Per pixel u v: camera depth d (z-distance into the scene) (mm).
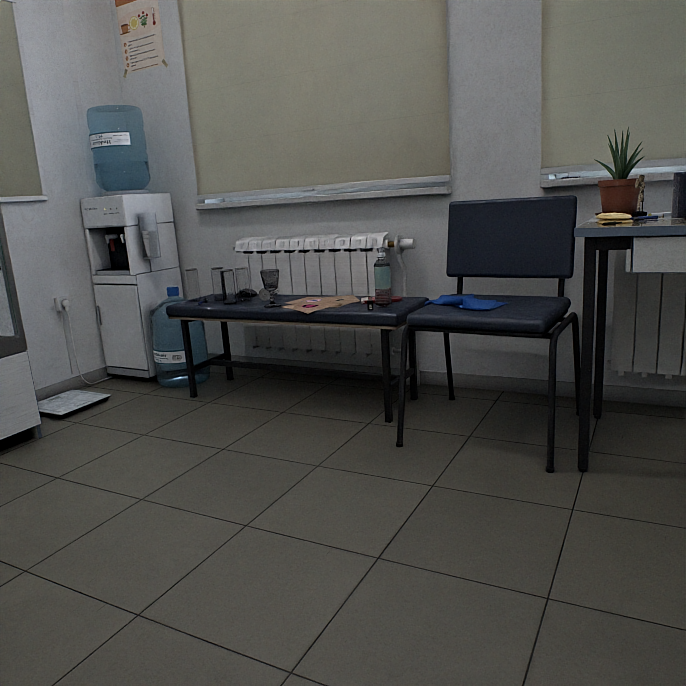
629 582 1294
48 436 2407
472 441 2089
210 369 3244
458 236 2263
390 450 2063
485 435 2132
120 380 3148
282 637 1205
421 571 1388
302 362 3045
